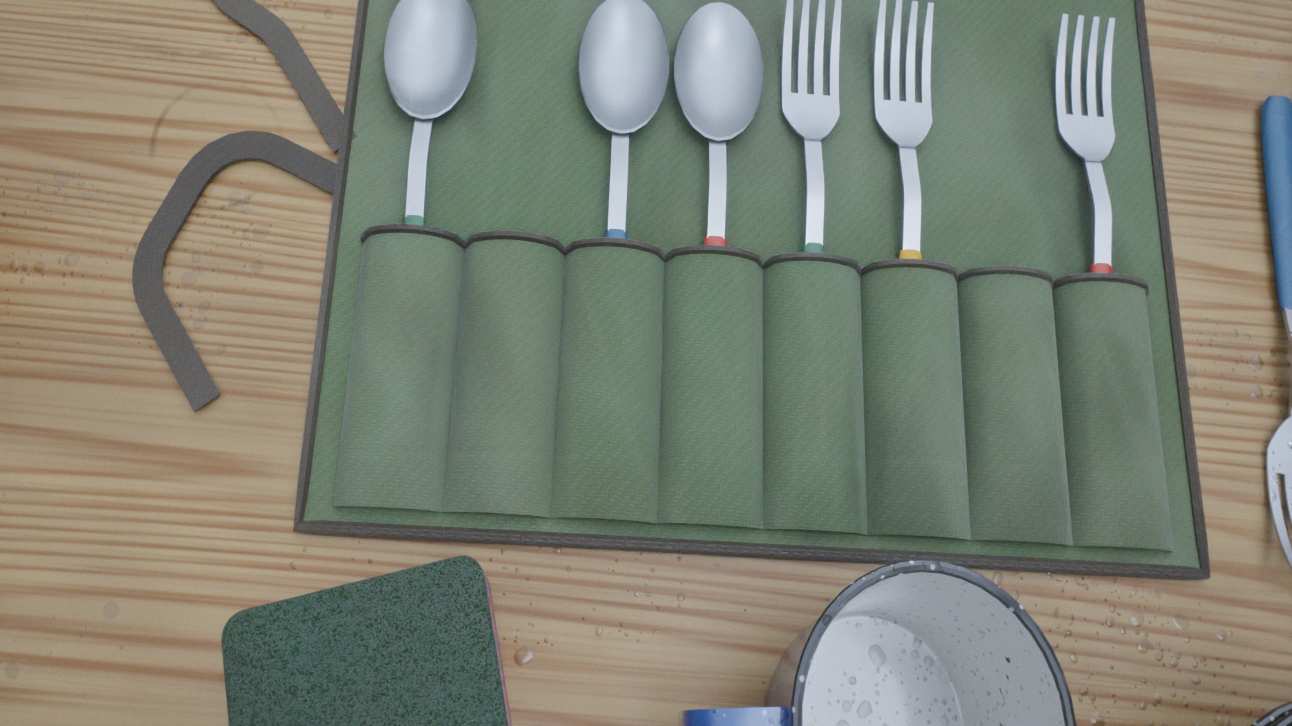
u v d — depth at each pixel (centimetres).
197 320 41.6
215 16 45.4
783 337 41.8
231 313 41.8
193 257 42.3
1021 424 41.2
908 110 45.7
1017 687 34.6
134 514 39.4
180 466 40.0
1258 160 47.0
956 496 40.6
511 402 39.9
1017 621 32.7
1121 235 45.2
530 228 43.2
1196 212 46.0
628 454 39.9
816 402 40.8
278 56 44.6
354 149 43.7
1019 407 41.4
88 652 37.9
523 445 39.7
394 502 39.3
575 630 39.3
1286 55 48.6
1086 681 40.1
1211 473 42.8
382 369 40.0
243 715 34.9
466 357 40.7
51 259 41.9
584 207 43.6
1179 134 47.1
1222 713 40.1
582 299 41.5
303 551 39.4
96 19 44.9
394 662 35.7
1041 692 33.0
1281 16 49.2
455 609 36.3
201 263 42.3
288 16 45.6
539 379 40.6
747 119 44.4
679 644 39.4
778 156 45.0
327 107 44.1
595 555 40.1
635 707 38.7
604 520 40.2
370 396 39.7
